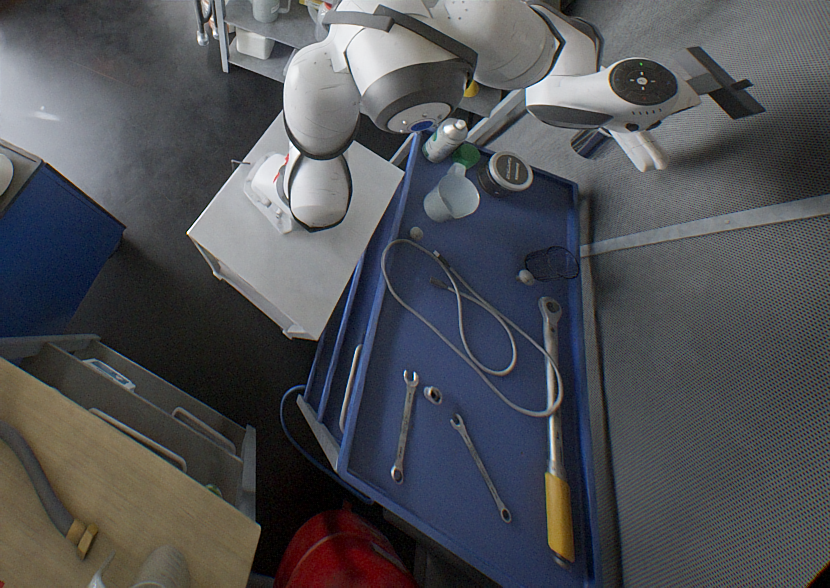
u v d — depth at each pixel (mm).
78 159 1980
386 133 2117
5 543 714
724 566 596
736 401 641
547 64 489
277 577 1103
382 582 906
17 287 1098
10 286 1067
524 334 892
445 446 793
